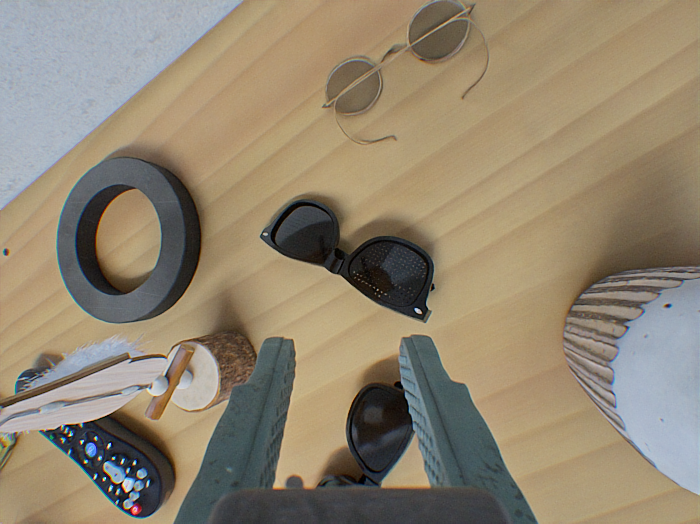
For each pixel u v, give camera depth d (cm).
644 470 26.4
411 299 29.0
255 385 12.5
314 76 34.8
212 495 8.6
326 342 33.7
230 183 37.2
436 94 31.4
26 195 45.8
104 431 38.3
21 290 45.6
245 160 36.7
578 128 28.2
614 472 26.9
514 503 8.3
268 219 35.8
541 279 28.7
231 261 36.9
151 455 37.2
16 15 30.3
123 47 36.7
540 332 28.6
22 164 43.4
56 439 40.1
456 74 31.0
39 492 43.8
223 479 9.1
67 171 43.9
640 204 26.9
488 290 29.8
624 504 26.7
